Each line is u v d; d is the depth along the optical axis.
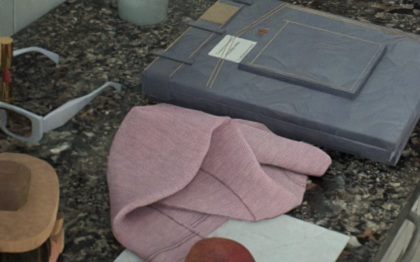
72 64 1.391
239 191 1.163
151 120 1.197
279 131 1.290
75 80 1.357
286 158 1.211
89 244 1.085
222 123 1.211
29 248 0.927
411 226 1.493
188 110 1.281
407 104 1.313
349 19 1.498
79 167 1.197
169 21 1.520
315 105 1.290
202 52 1.376
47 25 1.475
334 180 1.222
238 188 1.165
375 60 1.383
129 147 1.196
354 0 1.637
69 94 1.327
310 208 1.173
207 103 1.302
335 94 1.314
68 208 1.132
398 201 1.199
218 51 1.380
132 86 1.358
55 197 0.944
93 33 1.468
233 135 1.200
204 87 1.301
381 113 1.289
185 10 1.554
